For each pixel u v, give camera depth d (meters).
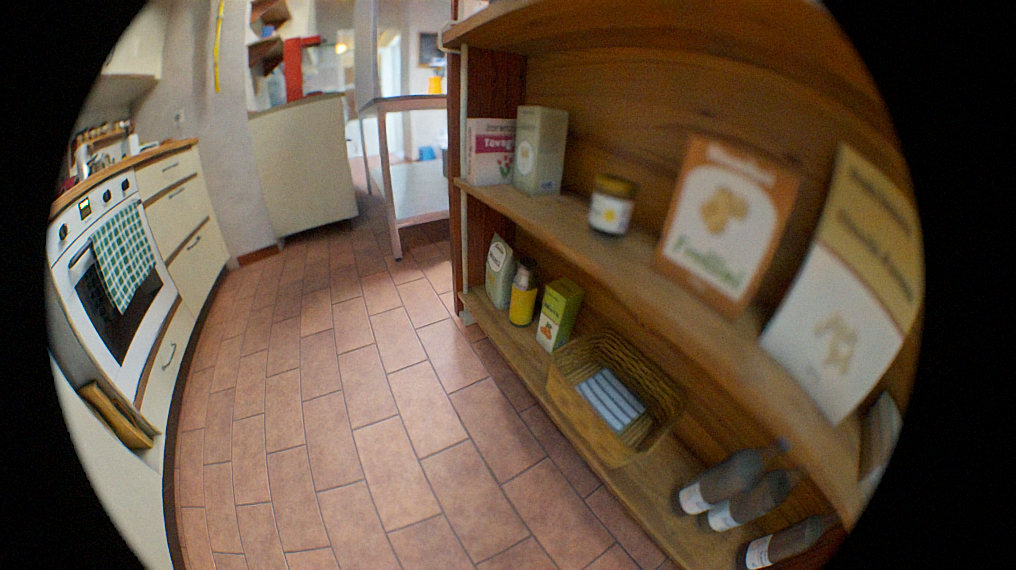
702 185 0.239
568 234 0.417
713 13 0.103
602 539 0.391
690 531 0.283
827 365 0.113
